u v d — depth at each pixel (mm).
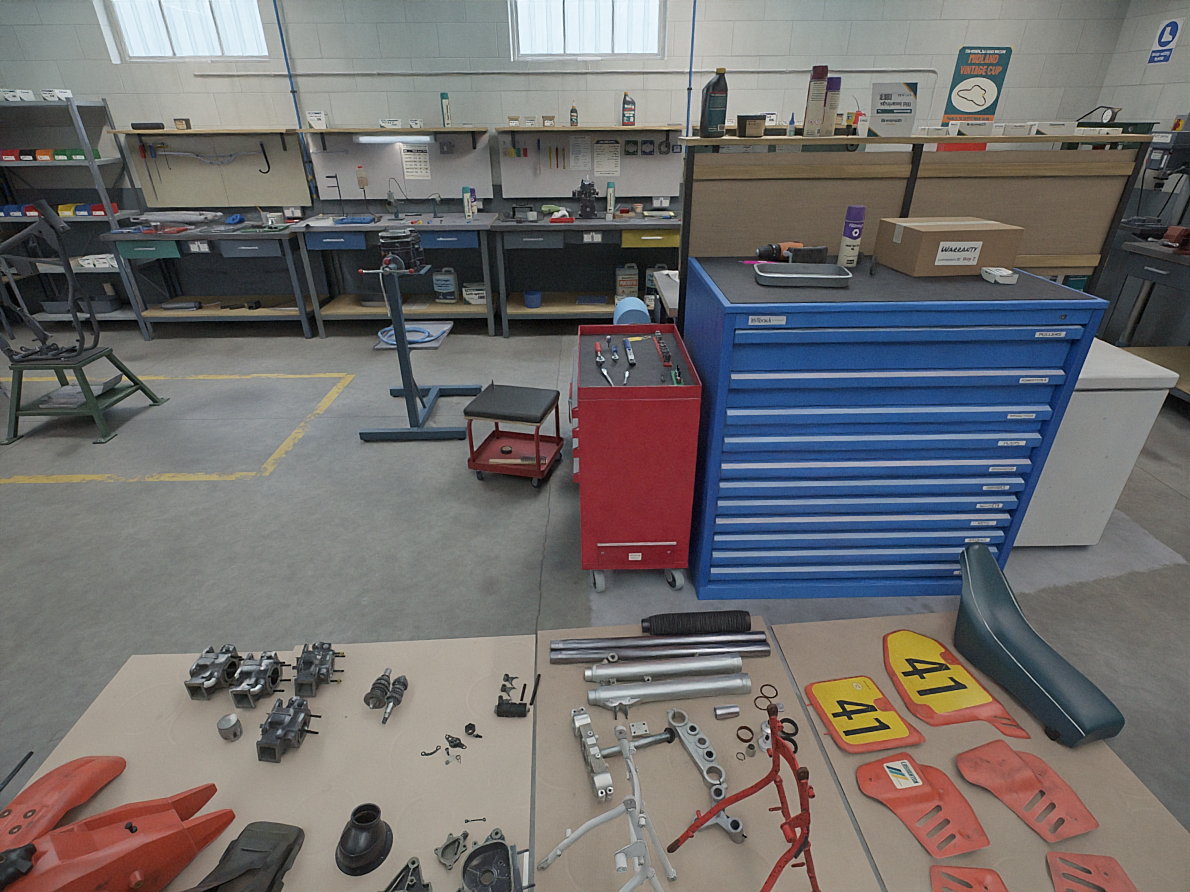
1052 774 1696
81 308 5402
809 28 4705
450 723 1876
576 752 1788
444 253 5438
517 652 2122
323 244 4769
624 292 5340
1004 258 2100
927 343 1914
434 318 5635
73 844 1356
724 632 2149
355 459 3330
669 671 1991
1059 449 2342
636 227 4690
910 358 1936
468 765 1754
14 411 3520
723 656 2023
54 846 1329
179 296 5528
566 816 1625
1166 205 4401
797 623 2233
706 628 2151
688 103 4888
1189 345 4189
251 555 2607
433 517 2845
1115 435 2318
